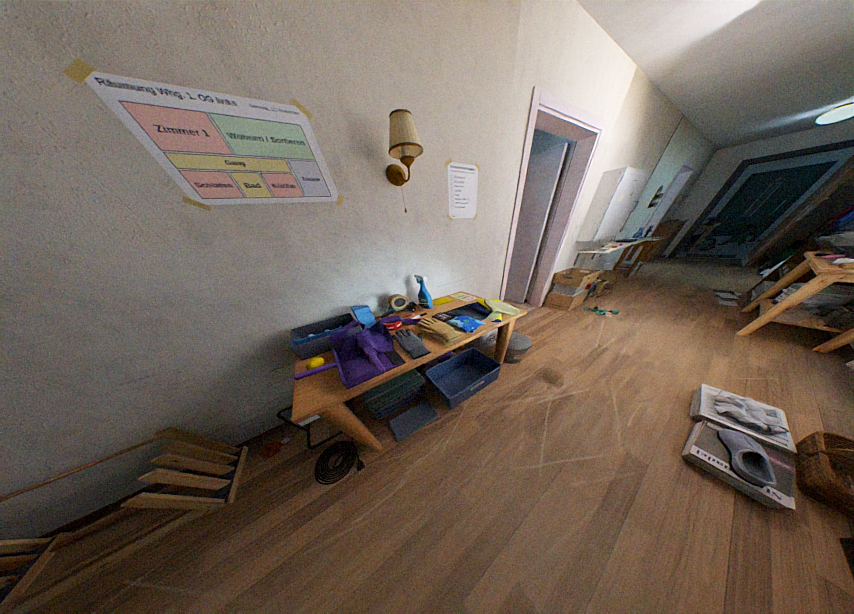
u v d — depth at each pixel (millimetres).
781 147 2706
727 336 1476
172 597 577
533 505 694
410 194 802
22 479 600
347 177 657
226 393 808
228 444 940
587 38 877
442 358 1434
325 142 584
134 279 518
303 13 452
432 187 838
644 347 1443
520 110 878
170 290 565
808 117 2135
